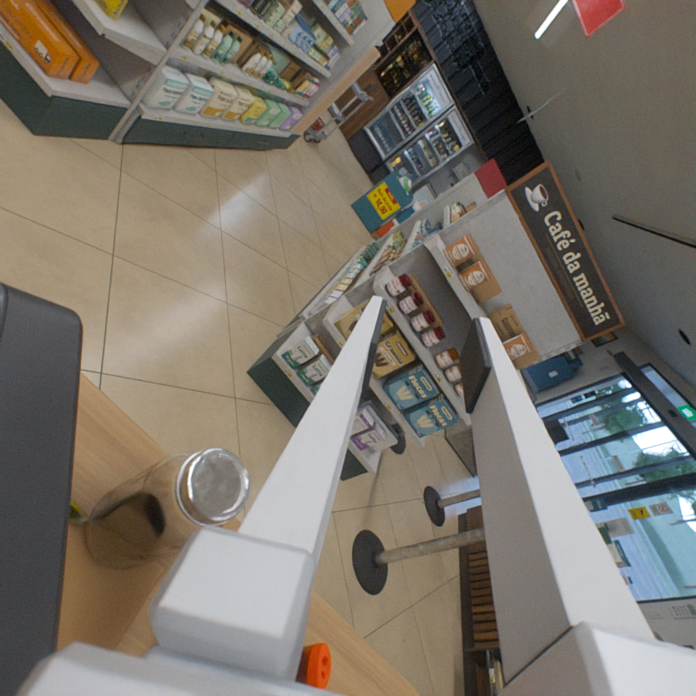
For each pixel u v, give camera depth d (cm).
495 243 172.7
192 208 220.8
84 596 37.4
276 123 312.1
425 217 367.5
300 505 5.7
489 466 8.9
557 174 603.1
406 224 374.8
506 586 6.7
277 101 309.8
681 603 353.9
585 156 442.0
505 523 7.3
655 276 430.5
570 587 5.2
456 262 157.8
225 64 208.1
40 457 13.6
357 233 475.5
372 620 189.3
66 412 15.0
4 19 136.6
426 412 188.9
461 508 349.1
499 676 205.3
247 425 179.7
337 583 181.1
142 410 140.5
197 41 180.8
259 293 237.8
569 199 613.2
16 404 13.5
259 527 5.3
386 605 203.0
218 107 227.8
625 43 260.8
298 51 252.7
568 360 674.2
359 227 495.6
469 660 237.0
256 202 290.0
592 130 385.2
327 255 359.8
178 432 148.5
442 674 216.2
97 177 173.5
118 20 143.5
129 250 169.3
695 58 208.3
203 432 157.9
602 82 317.0
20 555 12.1
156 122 196.6
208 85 209.3
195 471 33.8
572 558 5.6
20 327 14.7
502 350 11.0
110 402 47.7
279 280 265.3
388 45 629.1
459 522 327.1
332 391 8.2
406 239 374.2
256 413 188.2
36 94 148.1
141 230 180.5
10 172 141.5
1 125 147.4
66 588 36.6
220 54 198.1
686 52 212.3
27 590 11.9
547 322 185.4
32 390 14.2
